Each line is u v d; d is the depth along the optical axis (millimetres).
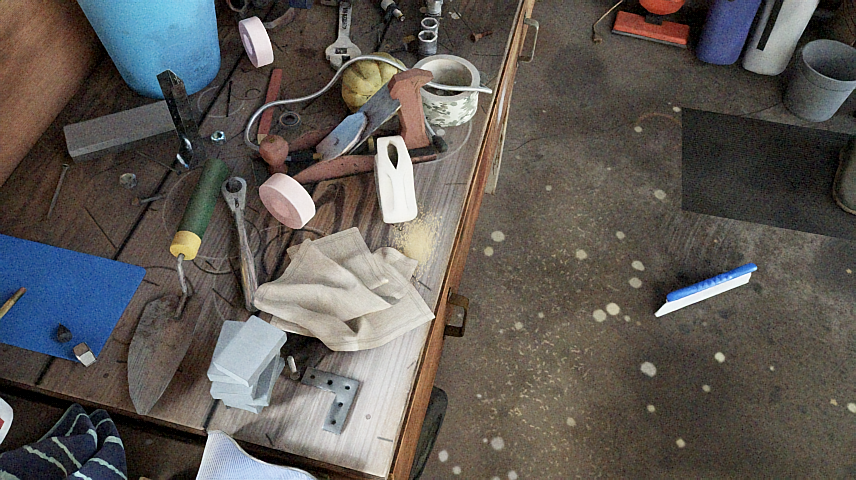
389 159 849
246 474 668
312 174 909
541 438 1701
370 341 784
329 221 889
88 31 1013
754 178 2212
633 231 2080
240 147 959
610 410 1748
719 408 1760
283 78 1042
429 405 1488
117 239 864
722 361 1837
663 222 2103
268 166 929
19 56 893
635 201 2148
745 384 1801
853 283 1993
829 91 2254
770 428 1733
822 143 2311
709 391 1786
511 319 1893
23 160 935
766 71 2426
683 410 1754
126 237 865
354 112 956
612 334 1875
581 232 2072
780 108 2409
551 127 2324
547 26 2636
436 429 1627
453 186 929
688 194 2165
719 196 2162
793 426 1738
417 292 829
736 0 2307
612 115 2366
